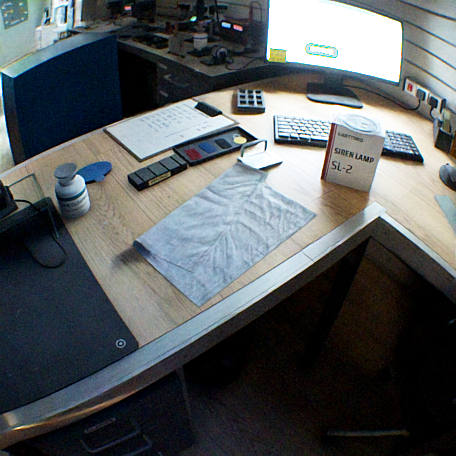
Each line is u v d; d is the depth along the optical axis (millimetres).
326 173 818
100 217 726
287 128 960
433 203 792
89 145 928
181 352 535
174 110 1059
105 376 485
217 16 1513
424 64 1037
